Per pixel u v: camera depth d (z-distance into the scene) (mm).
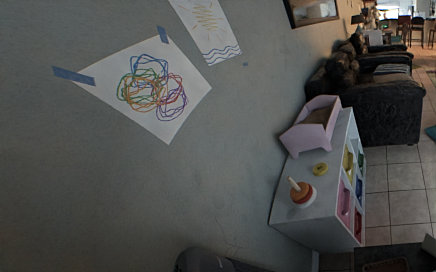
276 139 675
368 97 948
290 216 656
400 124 1227
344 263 1168
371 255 676
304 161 758
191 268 142
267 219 661
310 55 747
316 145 716
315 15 499
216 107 245
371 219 1275
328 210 662
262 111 510
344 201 847
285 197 689
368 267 643
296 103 789
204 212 308
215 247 357
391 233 1239
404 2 2815
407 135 1343
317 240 905
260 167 588
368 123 1186
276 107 606
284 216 657
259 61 333
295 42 502
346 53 920
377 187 1366
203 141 246
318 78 778
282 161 759
